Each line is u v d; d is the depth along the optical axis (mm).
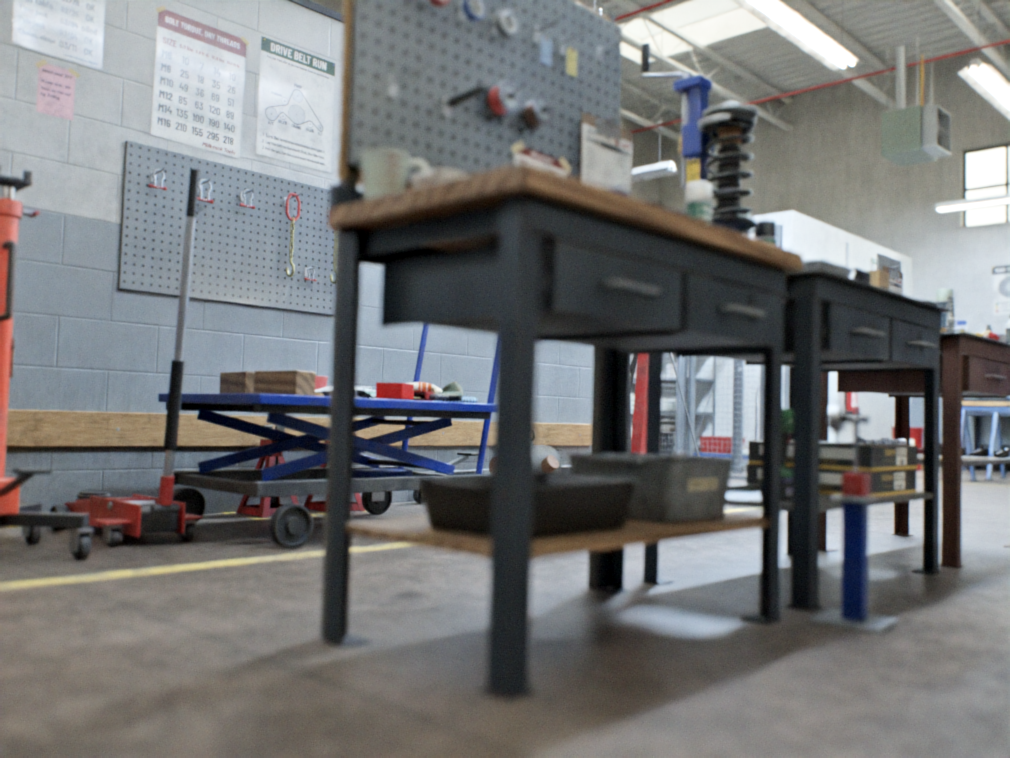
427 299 1769
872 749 1302
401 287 1827
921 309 2855
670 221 1781
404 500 4833
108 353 3711
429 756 1225
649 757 1245
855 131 12533
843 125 12657
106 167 3716
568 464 5823
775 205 13303
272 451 3709
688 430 7913
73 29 3628
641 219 1710
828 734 1360
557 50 2364
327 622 1827
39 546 2946
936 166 11758
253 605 2146
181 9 3962
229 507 4093
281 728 1317
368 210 1764
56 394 3562
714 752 1271
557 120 2360
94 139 3683
